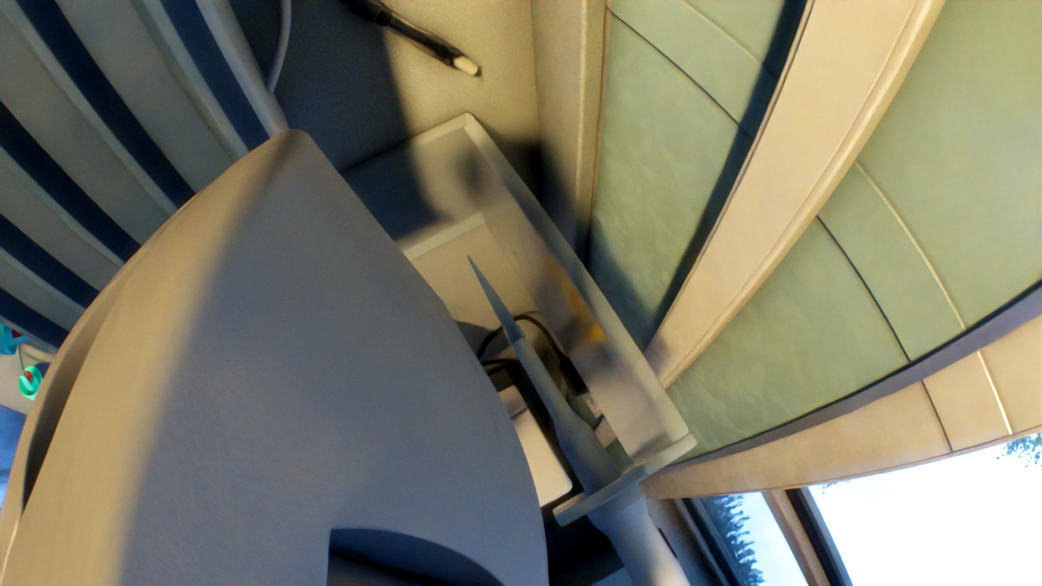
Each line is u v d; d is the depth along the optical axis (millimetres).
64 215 109
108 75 92
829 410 224
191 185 150
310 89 258
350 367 51
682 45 203
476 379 93
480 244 519
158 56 100
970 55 66
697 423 446
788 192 169
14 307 118
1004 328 90
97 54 84
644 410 581
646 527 252
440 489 59
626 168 336
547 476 811
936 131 95
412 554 60
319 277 52
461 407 76
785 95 141
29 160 85
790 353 248
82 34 74
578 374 666
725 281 253
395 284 77
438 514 57
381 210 393
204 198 58
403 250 458
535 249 590
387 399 56
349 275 60
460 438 71
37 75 71
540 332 865
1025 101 54
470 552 60
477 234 499
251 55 193
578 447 275
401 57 273
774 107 150
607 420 758
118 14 79
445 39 276
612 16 239
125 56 92
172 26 89
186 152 137
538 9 273
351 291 58
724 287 257
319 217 59
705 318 297
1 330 195
